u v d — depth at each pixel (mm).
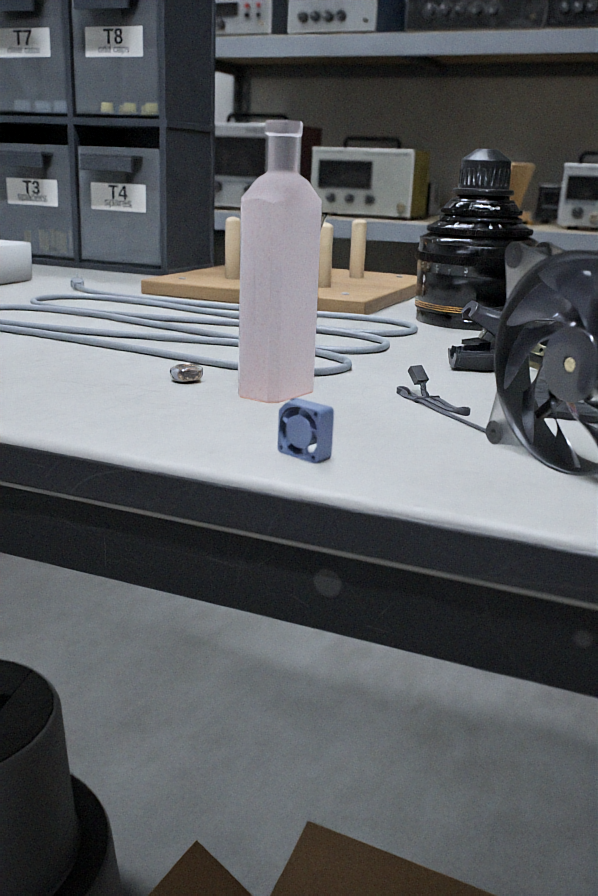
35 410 460
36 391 498
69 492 411
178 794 1503
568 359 384
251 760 1596
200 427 442
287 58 2363
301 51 2033
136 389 512
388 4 2040
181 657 1920
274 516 371
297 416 395
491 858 1392
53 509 472
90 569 474
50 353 598
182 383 530
